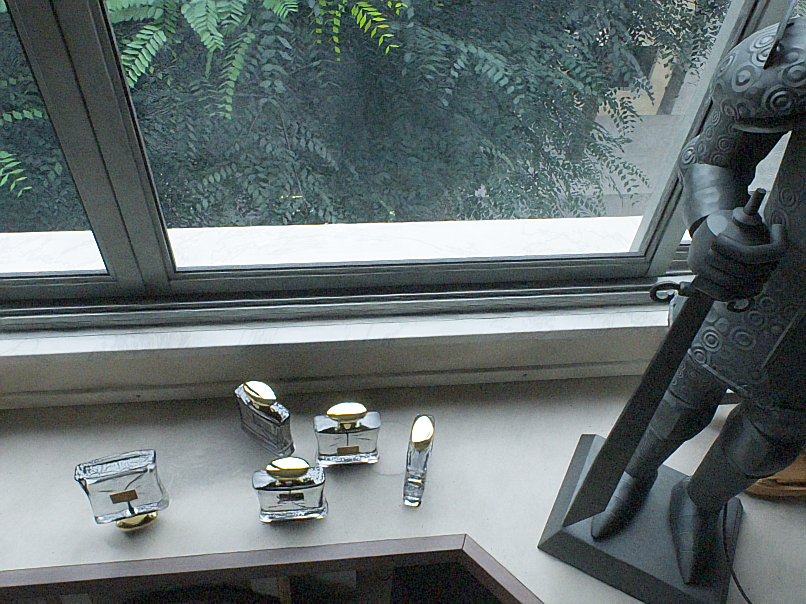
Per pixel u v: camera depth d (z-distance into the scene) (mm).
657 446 795
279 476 831
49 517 906
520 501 960
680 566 852
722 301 554
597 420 1064
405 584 1236
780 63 464
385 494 956
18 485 935
